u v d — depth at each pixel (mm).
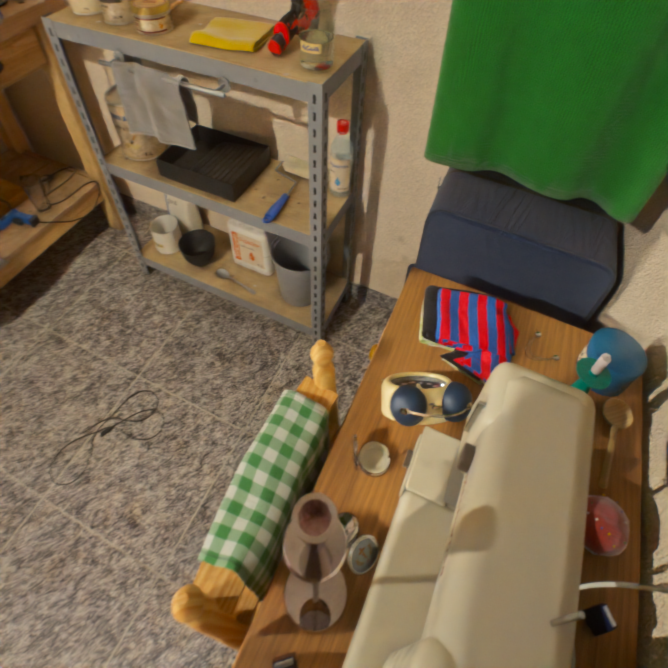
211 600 473
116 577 1192
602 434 671
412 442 657
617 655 501
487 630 288
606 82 667
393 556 494
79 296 1783
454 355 735
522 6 658
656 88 661
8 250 1578
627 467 640
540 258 1001
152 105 1097
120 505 1306
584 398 400
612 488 621
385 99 1200
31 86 1821
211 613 465
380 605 465
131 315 1732
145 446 1418
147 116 1150
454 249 1093
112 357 1615
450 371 732
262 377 1583
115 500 1314
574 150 757
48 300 1766
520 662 277
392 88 1170
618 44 628
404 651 344
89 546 1236
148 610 1149
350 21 1099
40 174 1854
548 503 339
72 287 1810
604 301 1099
